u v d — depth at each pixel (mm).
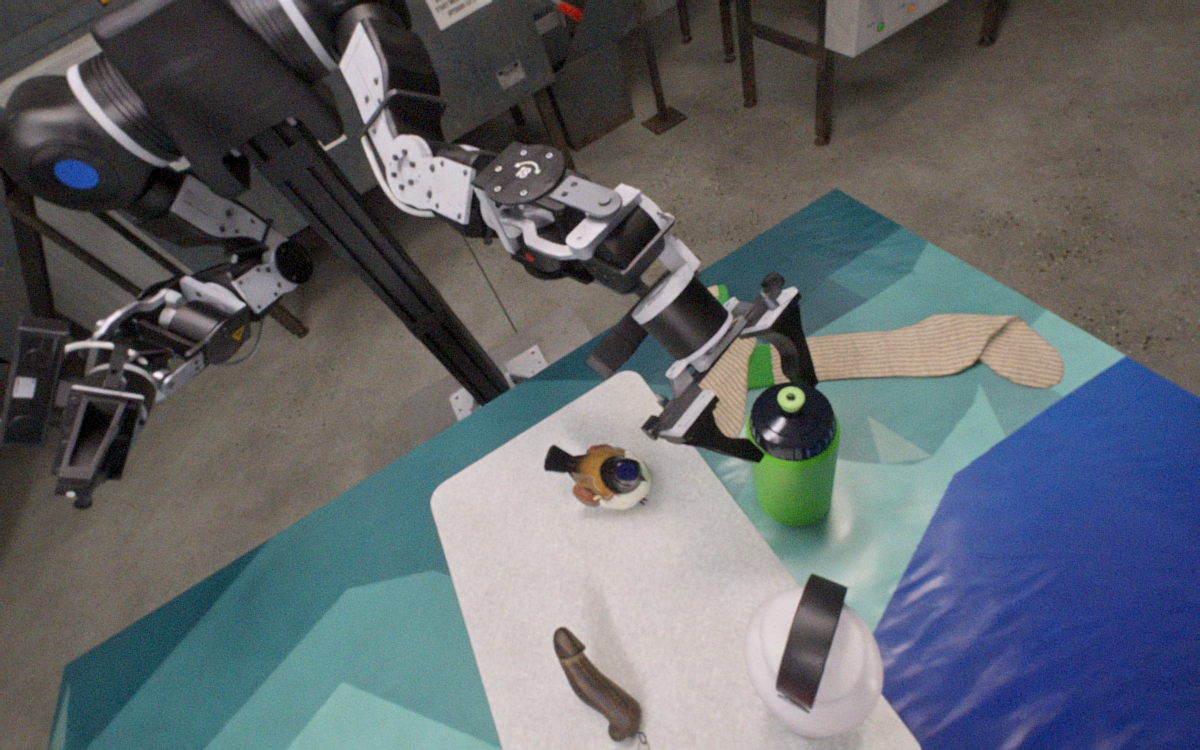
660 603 510
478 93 1927
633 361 693
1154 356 1195
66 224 2462
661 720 456
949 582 452
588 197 365
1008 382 532
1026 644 414
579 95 2272
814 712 269
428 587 600
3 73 1387
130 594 1739
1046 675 401
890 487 510
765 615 259
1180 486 441
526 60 1924
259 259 674
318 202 614
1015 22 2005
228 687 606
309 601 637
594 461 556
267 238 666
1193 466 446
